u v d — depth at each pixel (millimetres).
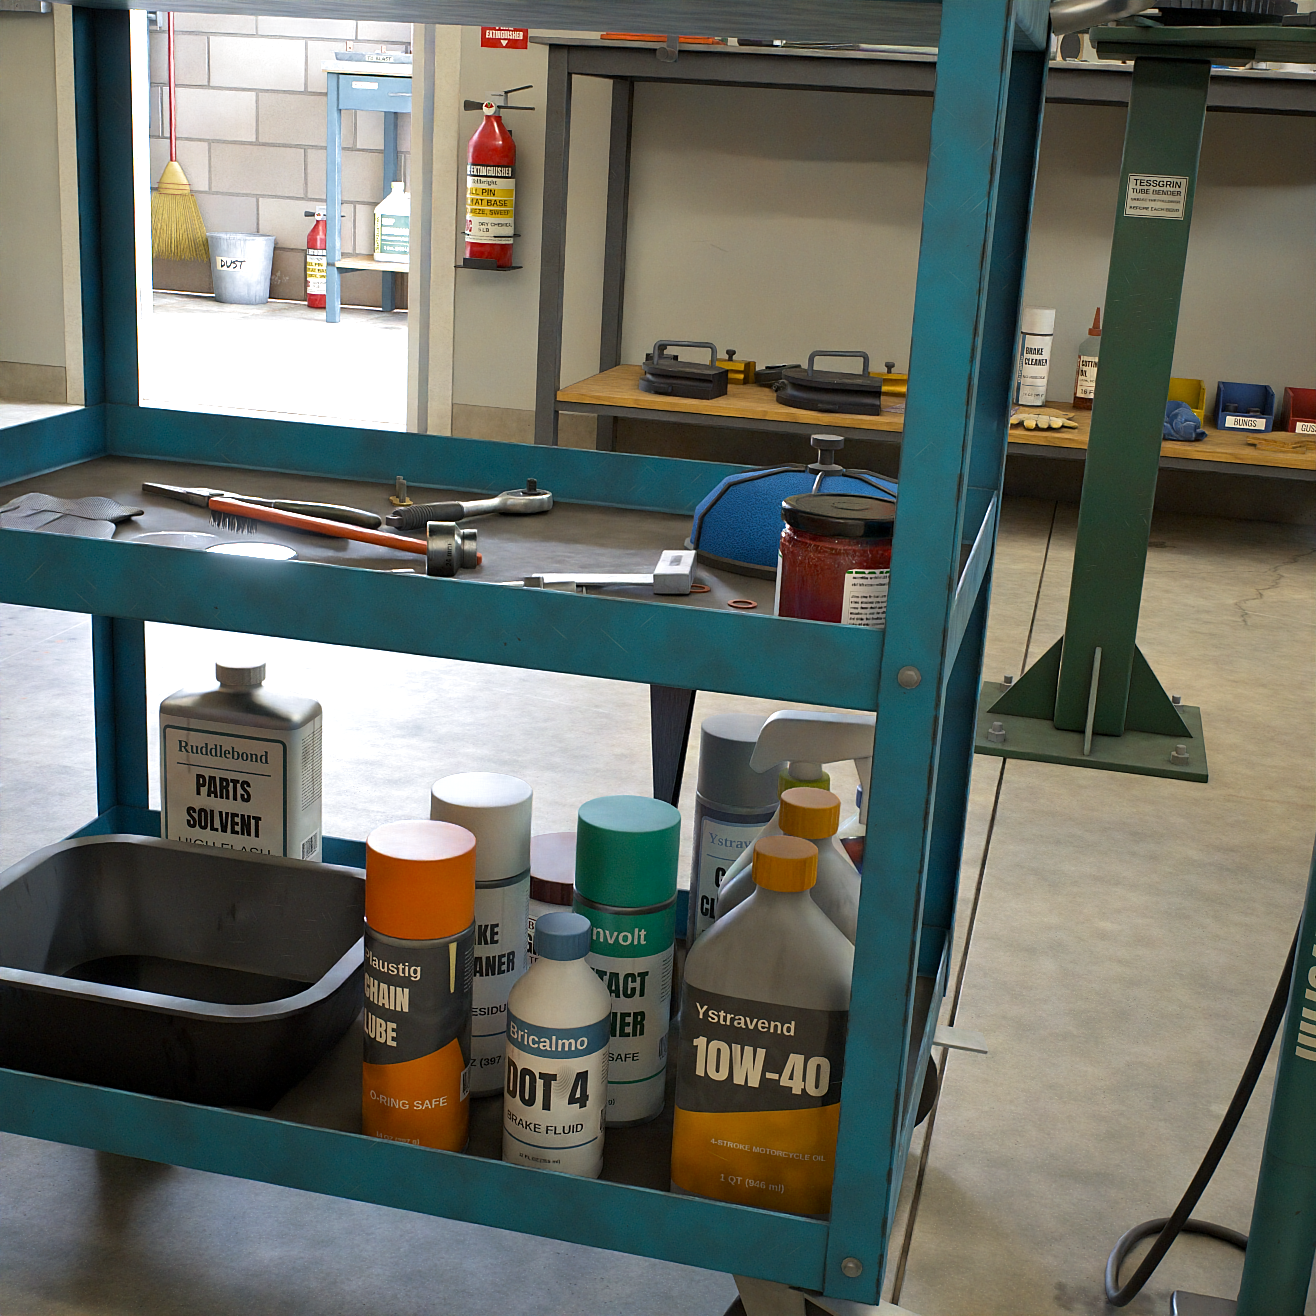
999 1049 1586
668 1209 1042
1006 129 1252
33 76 4394
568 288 4214
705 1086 1056
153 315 6538
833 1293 1028
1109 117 3841
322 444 1430
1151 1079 1549
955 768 1378
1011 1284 1260
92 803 2018
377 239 6630
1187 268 3881
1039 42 1139
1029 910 1878
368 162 7042
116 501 1306
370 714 2367
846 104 3961
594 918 1148
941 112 852
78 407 4540
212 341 5927
